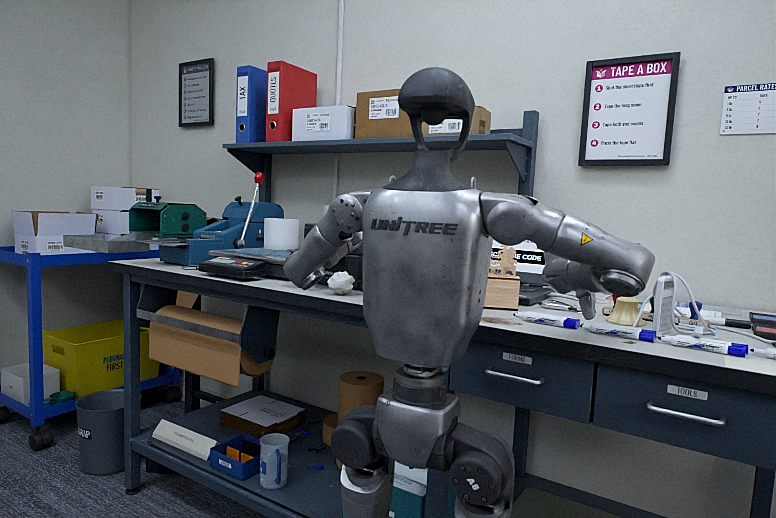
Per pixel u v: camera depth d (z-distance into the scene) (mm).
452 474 869
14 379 2366
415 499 1304
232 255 1662
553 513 1545
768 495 1385
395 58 2005
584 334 1049
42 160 2609
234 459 1660
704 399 896
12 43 2455
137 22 2868
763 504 1392
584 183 1662
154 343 1796
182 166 2738
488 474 838
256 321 1565
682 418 887
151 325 1802
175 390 2810
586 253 773
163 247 1845
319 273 1038
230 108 2515
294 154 2313
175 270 1687
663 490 1594
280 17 2307
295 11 2258
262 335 1591
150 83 2840
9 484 1963
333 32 2156
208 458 1771
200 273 1646
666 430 932
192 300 2255
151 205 2173
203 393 2407
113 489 1961
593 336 1035
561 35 1671
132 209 2237
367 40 2069
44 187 2628
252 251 1748
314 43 2213
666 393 928
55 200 2677
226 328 1632
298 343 2372
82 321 2850
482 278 860
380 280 868
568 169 1686
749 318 1308
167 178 2812
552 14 1682
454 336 827
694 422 907
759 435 858
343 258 1466
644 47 1546
